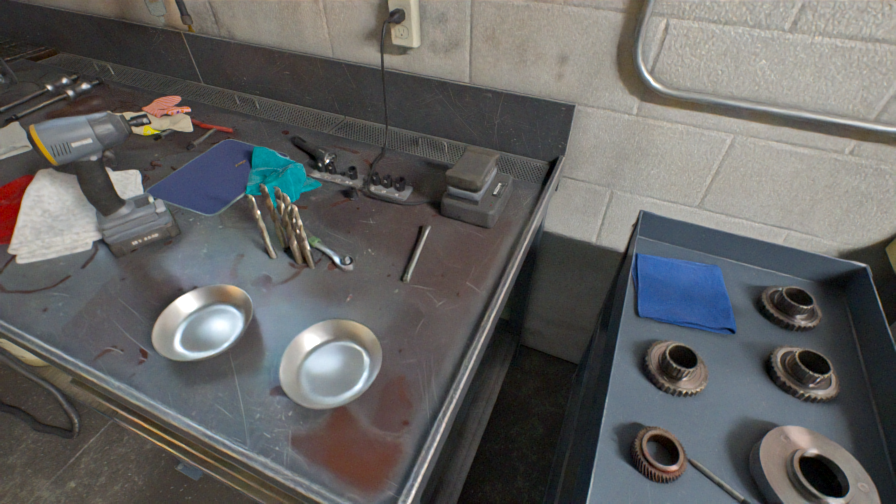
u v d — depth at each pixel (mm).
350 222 916
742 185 973
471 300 766
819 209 940
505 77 1031
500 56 1002
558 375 1629
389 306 756
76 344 700
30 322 730
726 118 897
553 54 952
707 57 841
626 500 603
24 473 1380
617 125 998
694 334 800
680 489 613
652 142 991
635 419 685
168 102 1302
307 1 1110
